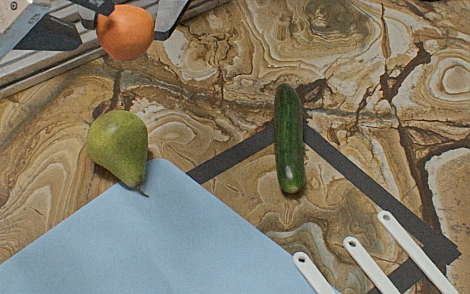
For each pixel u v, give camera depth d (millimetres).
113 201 926
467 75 1171
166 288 843
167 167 975
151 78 1102
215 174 976
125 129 922
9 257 858
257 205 945
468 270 900
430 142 1055
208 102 1075
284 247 901
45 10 582
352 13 1265
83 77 1090
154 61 1130
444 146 1051
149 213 918
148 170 968
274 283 860
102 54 1126
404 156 1030
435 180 1002
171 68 1122
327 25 1234
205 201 939
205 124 1042
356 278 878
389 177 999
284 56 1166
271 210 941
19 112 1027
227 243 895
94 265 857
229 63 1142
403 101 1113
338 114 1080
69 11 1136
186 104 1068
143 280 848
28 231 886
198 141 1017
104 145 916
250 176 979
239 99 1085
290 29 1218
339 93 1114
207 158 996
